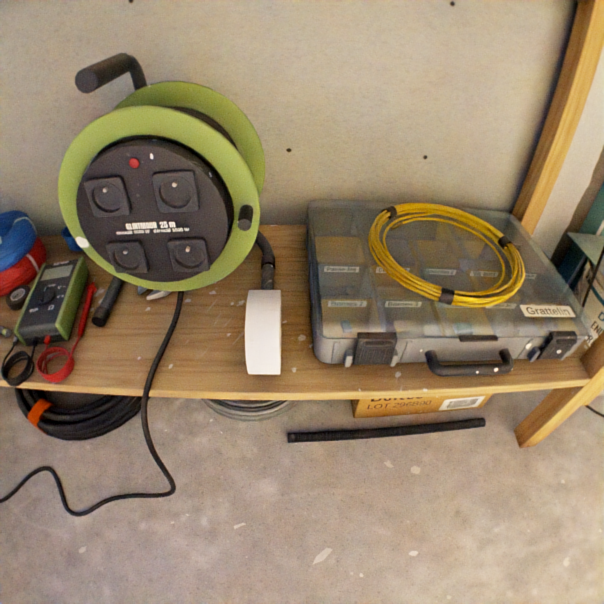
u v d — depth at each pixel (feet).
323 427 2.343
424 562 1.741
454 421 2.298
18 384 1.507
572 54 1.404
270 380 1.591
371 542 1.837
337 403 2.466
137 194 1.266
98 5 1.395
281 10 1.511
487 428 2.306
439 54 1.646
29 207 2.302
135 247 1.423
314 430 2.328
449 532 1.849
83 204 1.280
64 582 1.576
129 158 1.157
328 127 2.007
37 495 1.912
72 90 1.734
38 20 1.384
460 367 1.486
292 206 2.416
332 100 1.884
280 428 2.336
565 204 2.523
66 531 1.785
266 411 2.287
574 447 2.153
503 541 1.777
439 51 1.633
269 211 2.443
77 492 1.962
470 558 1.731
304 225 2.421
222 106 1.469
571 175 2.323
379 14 1.511
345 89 1.834
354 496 2.027
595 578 1.514
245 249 1.553
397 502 1.993
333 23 1.560
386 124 1.981
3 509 1.810
